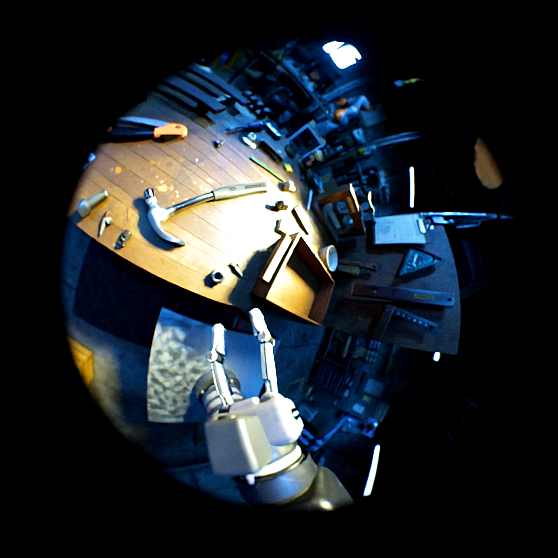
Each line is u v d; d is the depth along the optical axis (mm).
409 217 413
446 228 958
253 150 249
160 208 115
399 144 1178
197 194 176
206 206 198
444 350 169
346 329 488
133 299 394
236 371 403
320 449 1098
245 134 202
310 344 2196
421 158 730
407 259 378
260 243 316
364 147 1055
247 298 295
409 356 1449
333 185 1714
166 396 159
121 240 72
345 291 575
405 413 854
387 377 1541
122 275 325
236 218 256
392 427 774
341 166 2598
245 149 230
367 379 1792
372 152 1918
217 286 236
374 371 1794
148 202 95
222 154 189
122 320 299
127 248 86
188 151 126
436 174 580
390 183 2506
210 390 245
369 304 466
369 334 411
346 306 538
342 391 1659
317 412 1948
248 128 201
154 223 113
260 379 498
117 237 66
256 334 95
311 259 407
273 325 1462
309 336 2137
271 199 329
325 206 547
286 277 386
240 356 424
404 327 324
